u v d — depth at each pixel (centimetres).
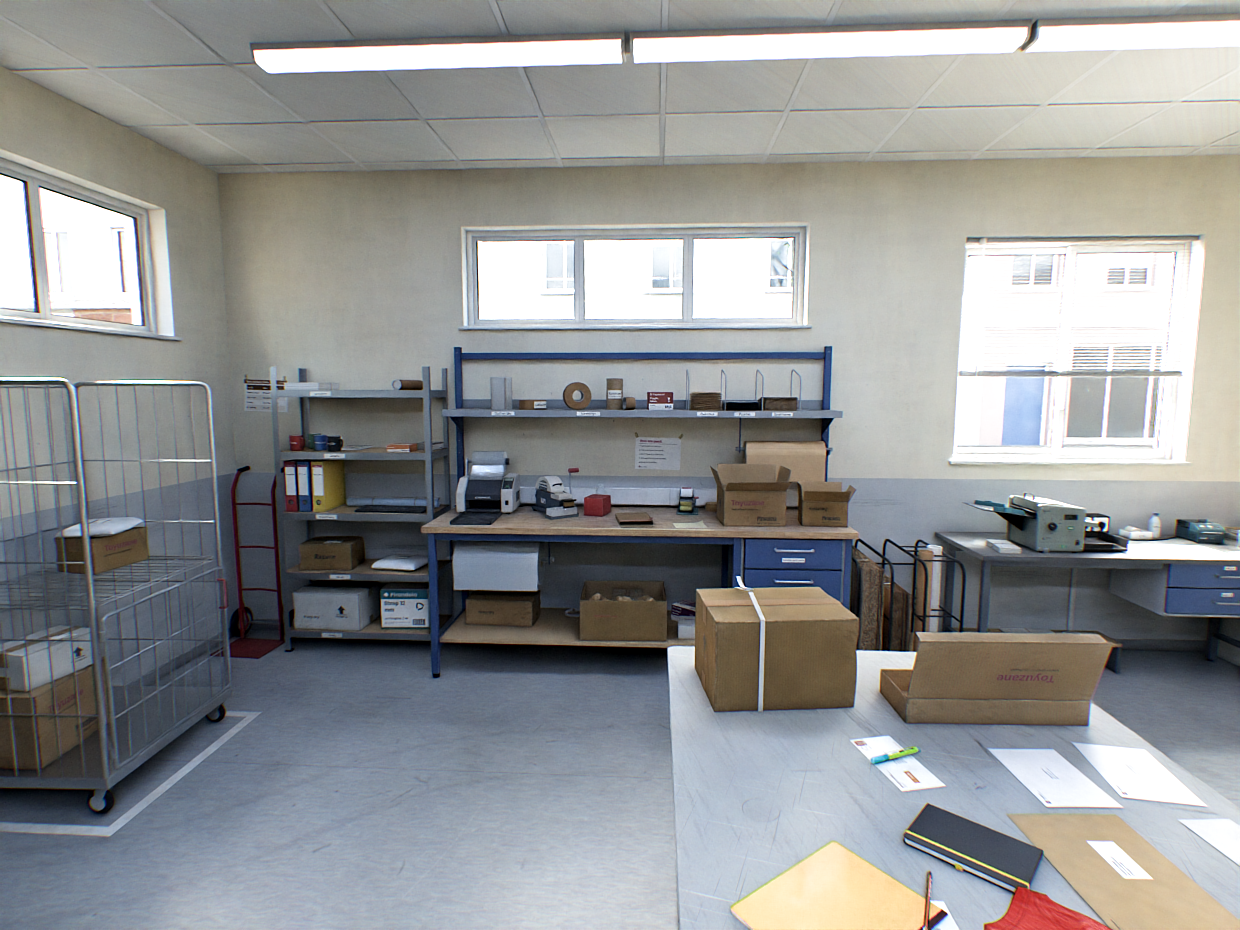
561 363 430.1
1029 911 112.4
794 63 284.1
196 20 251.8
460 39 262.9
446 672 391.4
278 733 321.7
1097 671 170.0
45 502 310.4
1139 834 132.3
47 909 212.6
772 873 121.5
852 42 255.3
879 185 406.3
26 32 260.0
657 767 293.2
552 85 305.1
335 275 432.5
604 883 224.2
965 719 175.4
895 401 420.1
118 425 352.2
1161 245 410.2
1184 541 398.7
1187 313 411.6
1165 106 326.5
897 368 417.8
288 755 302.3
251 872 229.1
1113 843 129.1
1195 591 360.2
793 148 384.1
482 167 417.8
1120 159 396.6
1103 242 411.6
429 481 403.9
